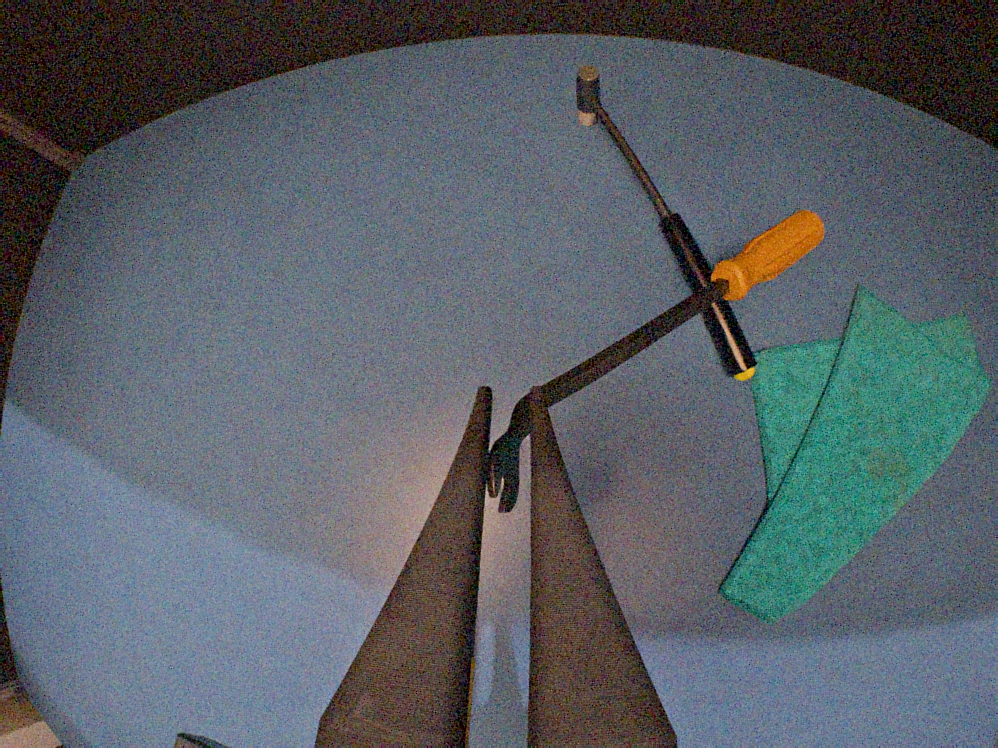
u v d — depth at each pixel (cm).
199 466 33.6
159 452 35.1
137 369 37.7
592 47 33.6
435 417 30.0
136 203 44.1
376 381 31.4
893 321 23.7
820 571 21.5
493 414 29.3
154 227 41.6
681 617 24.4
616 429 27.6
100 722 32.2
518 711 25.1
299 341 33.4
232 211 38.3
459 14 33.5
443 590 6.7
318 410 31.9
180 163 43.0
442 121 34.8
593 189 30.8
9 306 47.6
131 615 33.1
